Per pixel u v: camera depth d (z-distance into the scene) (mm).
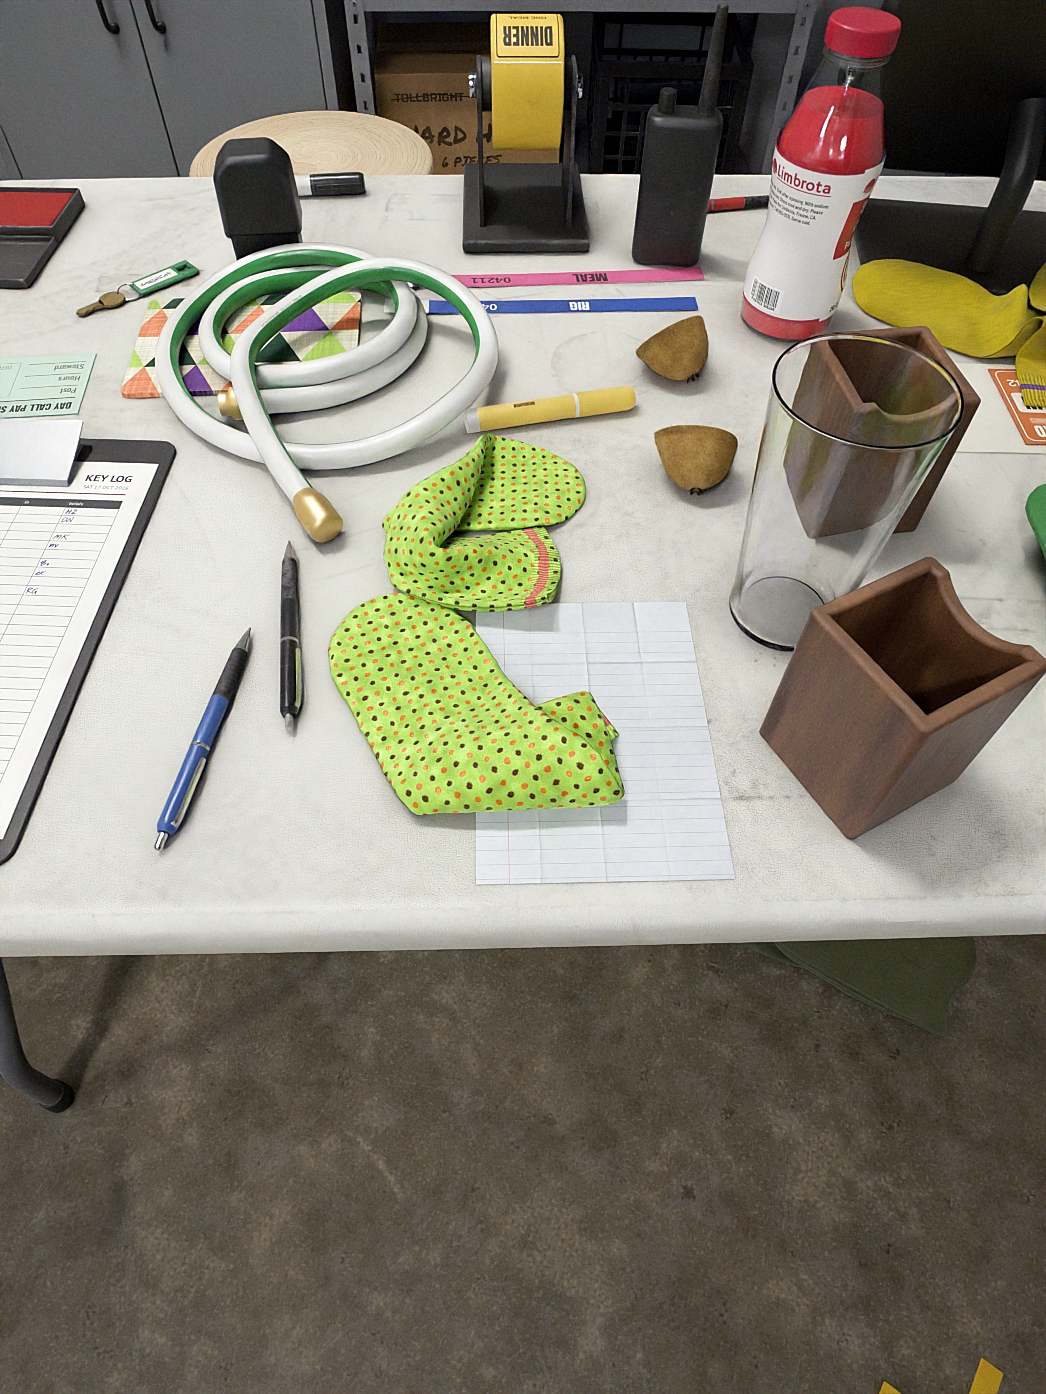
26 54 1728
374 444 582
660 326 696
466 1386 892
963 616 407
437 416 589
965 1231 975
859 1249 965
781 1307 934
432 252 758
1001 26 598
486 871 427
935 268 727
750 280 669
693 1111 1046
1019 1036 1098
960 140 712
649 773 459
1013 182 663
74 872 425
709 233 782
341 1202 988
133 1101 1046
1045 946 1165
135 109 1817
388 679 486
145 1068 1068
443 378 654
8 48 1718
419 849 434
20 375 652
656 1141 1027
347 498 579
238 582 535
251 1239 966
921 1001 1074
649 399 642
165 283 719
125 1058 1074
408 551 512
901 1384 895
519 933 421
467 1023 1103
